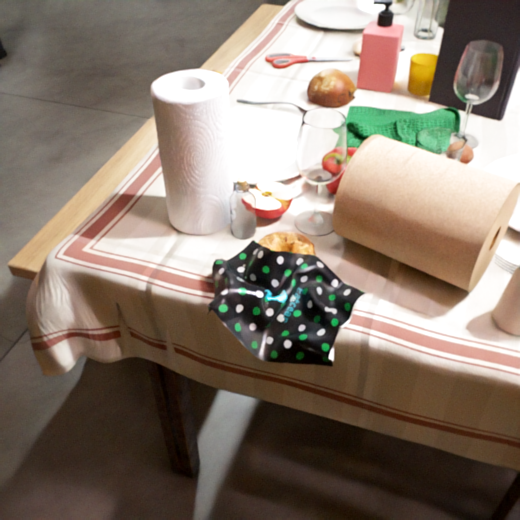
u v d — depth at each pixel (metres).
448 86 1.163
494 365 0.676
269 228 0.878
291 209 0.915
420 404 0.751
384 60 1.191
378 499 1.314
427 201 0.705
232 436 1.435
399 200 0.720
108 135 2.581
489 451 0.777
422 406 0.752
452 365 0.684
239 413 1.486
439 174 0.715
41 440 1.424
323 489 1.332
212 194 0.819
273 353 0.714
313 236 0.864
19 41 3.433
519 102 1.206
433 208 0.700
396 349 0.701
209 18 3.756
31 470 1.364
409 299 0.763
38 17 3.754
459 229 0.685
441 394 0.725
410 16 1.611
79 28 3.604
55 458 1.387
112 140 2.547
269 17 2.472
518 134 1.104
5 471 1.361
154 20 3.722
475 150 1.057
